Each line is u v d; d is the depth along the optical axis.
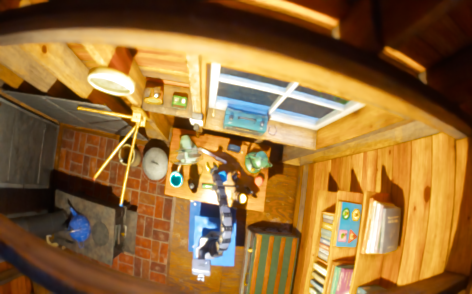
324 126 1.631
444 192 0.761
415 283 0.599
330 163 2.020
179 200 2.595
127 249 2.244
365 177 1.470
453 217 0.676
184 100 1.433
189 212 2.595
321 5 0.620
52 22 0.444
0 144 1.327
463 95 0.505
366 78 0.536
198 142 1.829
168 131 2.528
